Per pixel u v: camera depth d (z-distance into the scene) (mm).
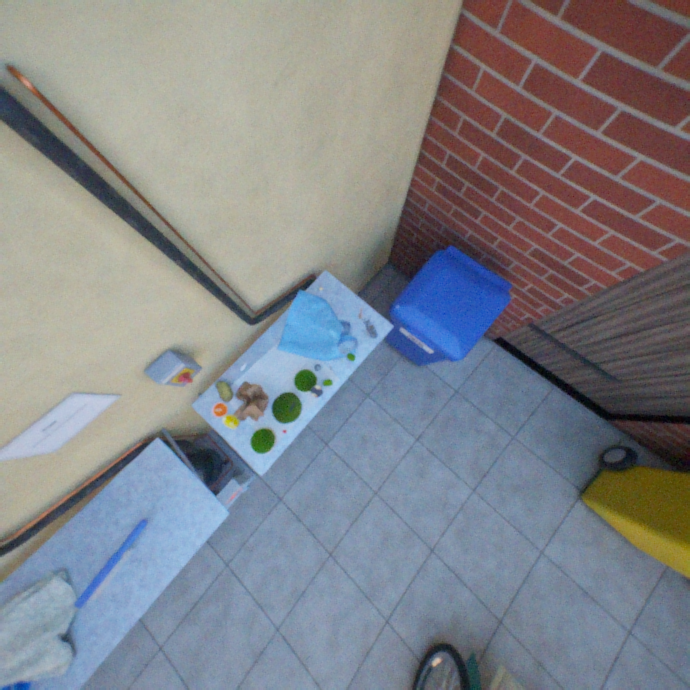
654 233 1184
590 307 1663
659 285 1376
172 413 1374
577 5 931
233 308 1058
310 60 736
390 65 970
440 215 1765
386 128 1170
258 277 1137
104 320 761
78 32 456
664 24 872
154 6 493
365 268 2192
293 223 1081
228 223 842
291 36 669
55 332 697
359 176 1236
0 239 530
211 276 932
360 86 917
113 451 1228
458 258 1652
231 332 1266
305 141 873
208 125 640
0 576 1293
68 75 470
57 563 1202
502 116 1205
